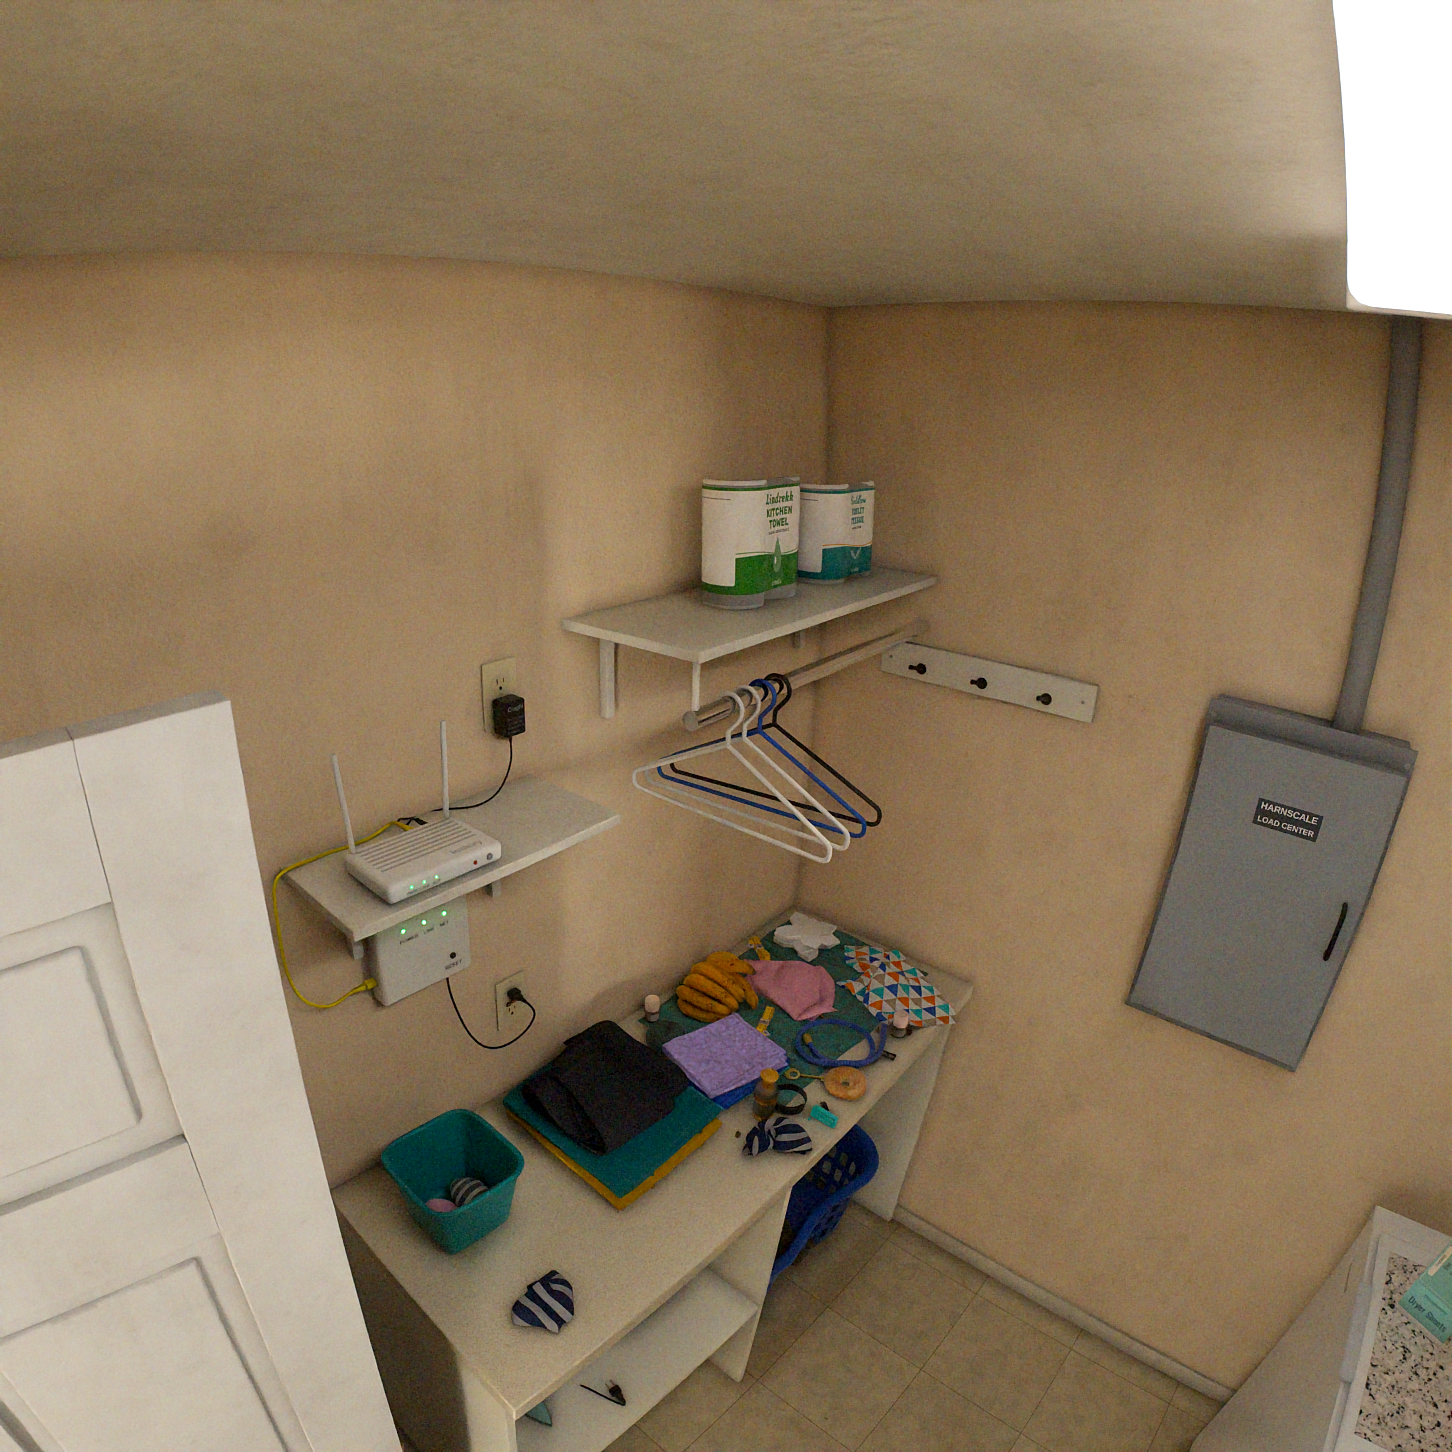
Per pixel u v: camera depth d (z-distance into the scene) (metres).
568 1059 1.581
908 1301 1.907
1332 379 1.014
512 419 1.296
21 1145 0.547
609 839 1.683
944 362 1.581
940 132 0.553
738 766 1.913
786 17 0.385
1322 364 1.020
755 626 1.361
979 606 1.667
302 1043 1.327
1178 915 1.339
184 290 0.942
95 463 0.933
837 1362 1.774
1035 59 0.392
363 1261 1.401
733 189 0.782
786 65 0.455
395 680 1.279
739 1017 1.785
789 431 1.753
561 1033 1.747
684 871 1.878
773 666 1.910
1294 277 0.825
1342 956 1.090
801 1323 1.901
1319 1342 0.939
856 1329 1.856
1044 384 1.431
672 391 1.501
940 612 1.744
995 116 0.500
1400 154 0.246
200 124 0.520
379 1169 1.487
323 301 1.057
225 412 1.017
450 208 0.852
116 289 0.891
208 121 0.516
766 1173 1.419
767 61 0.451
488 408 1.263
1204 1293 1.434
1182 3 0.284
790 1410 1.670
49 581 0.933
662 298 1.432
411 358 1.161
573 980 1.725
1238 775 1.211
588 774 1.597
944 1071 1.972
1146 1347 1.551
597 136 0.618
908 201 0.780
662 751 1.722
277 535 1.105
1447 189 0.263
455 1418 1.292
